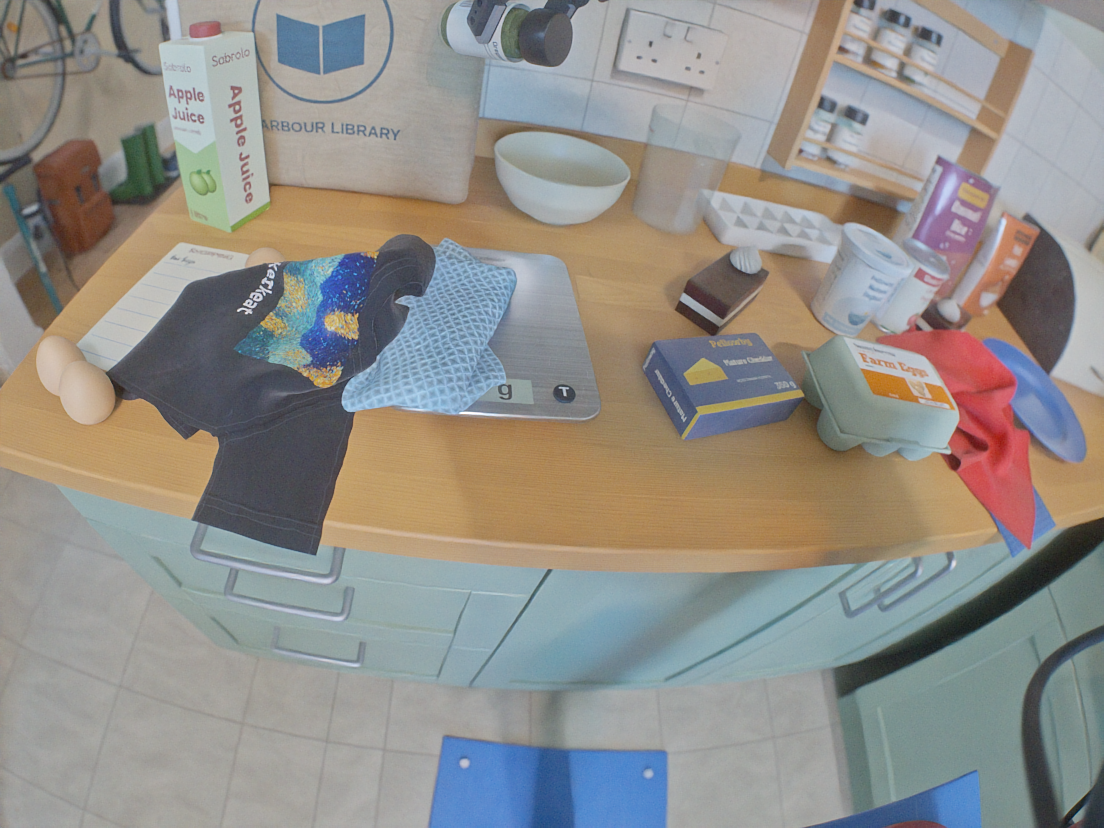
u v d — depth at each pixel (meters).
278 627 0.648
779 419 0.394
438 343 0.384
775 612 0.541
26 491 1.146
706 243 0.627
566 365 0.407
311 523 0.302
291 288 0.409
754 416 0.377
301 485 0.319
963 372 0.436
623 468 0.357
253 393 0.335
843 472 0.363
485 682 0.806
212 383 0.343
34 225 1.394
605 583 0.440
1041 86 0.488
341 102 0.545
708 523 0.326
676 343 0.413
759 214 0.711
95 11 1.596
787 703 0.918
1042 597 0.428
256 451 0.332
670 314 0.502
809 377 0.411
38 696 0.773
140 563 0.540
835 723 0.859
